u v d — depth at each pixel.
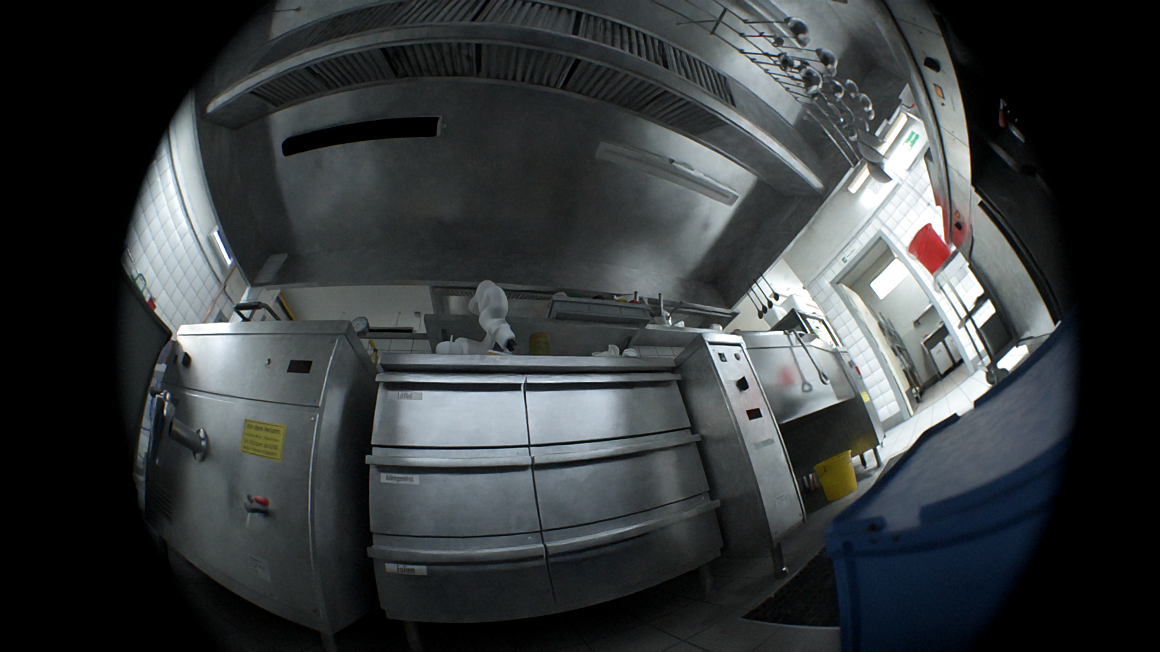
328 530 0.315
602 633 0.551
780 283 4.363
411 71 0.740
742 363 0.929
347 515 0.412
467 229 1.888
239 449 0.232
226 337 0.300
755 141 1.272
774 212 2.163
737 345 0.996
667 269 2.717
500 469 0.653
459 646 0.435
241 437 0.248
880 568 0.113
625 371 0.978
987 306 0.777
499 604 0.453
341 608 0.231
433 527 0.508
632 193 1.919
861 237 2.337
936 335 2.768
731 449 0.772
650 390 0.955
